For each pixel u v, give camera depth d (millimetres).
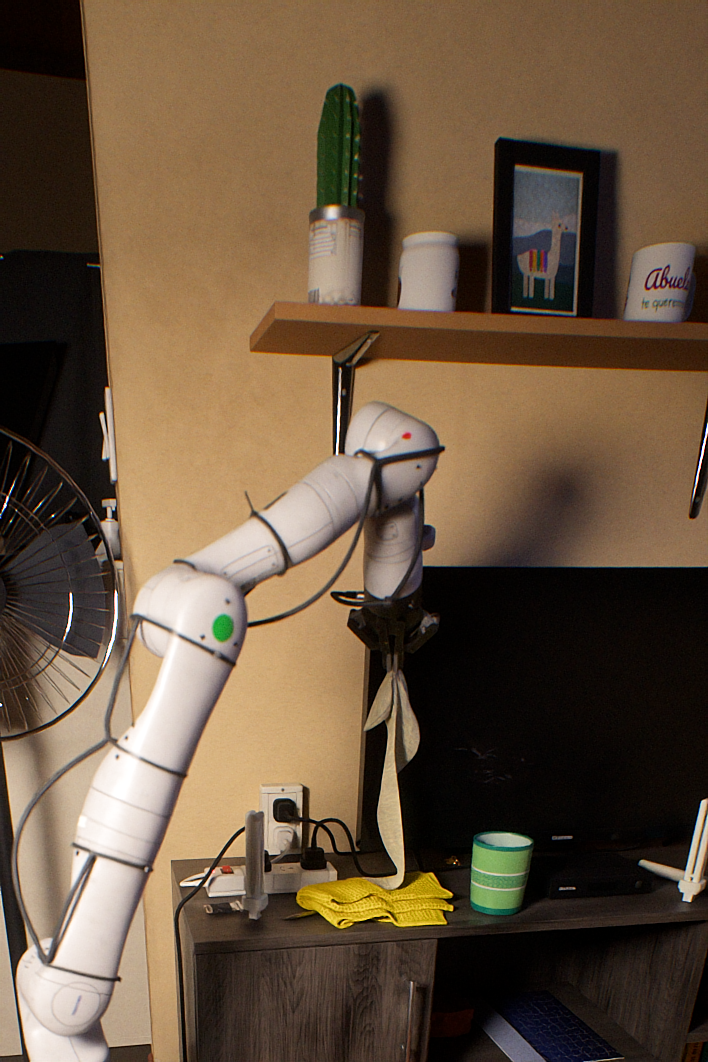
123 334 1275
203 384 1318
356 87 1215
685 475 1502
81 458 4018
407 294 1216
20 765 1658
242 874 1433
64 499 4052
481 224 1302
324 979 1326
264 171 1231
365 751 1422
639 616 1415
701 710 1504
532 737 1467
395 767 1343
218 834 1613
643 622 1420
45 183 3665
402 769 1449
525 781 1499
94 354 3899
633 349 1285
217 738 1539
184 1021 1483
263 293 1286
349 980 1335
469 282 1328
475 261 1319
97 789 933
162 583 895
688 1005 1503
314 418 1363
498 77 1240
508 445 1430
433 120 1244
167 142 1201
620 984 1688
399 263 1222
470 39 1219
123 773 916
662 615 1422
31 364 3428
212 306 1281
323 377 1343
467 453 1424
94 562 1327
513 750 1471
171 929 1675
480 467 1436
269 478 1385
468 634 1376
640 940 1614
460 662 1392
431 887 1416
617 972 1695
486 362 1362
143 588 913
